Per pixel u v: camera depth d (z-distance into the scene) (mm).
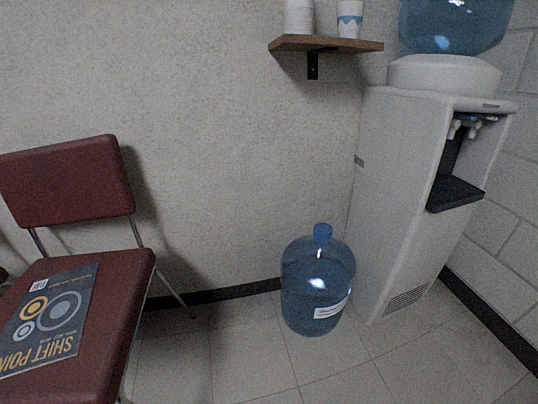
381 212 647
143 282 508
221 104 563
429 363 648
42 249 536
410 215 523
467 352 654
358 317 857
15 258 596
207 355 735
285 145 671
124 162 564
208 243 782
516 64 521
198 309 918
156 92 501
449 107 363
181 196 666
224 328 840
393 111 519
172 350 743
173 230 718
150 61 459
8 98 391
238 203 731
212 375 670
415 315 827
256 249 853
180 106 536
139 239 591
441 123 387
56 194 473
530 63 483
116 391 301
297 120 640
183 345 765
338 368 680
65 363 301
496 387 537
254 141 641
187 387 628
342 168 766
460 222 583
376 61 596
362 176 724
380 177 628
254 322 867
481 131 506
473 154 543
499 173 646
